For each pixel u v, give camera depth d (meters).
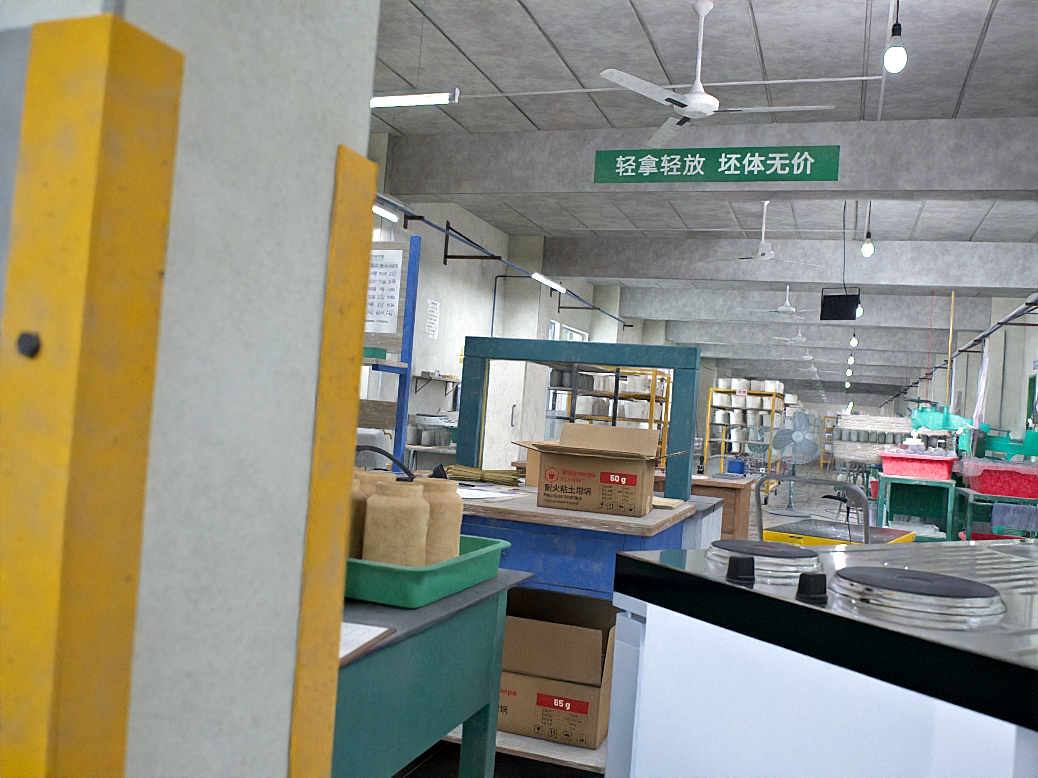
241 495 0.512
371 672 0.926
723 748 1.050
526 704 2.418
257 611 0.533
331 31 0.569
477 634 1.201
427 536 1.178
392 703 0.976
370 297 3.242
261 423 0.526
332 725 0.615
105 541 0.412
